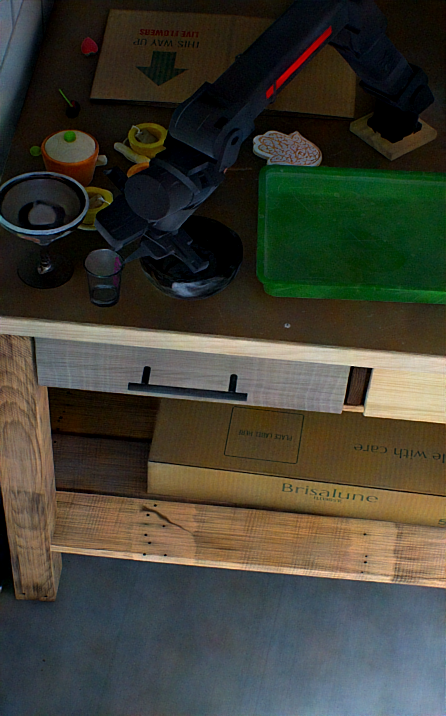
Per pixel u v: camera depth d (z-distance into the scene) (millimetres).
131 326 2027
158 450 2587
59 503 2642
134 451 2715
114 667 2691
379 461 2587
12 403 2249
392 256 2115
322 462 2583
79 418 2756
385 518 2630
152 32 2377
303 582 2811
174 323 2032
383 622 2764
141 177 1781
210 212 2160
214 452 2588
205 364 2108
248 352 2044
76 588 2787
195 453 2586
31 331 2050
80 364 2135
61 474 2679
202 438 2605
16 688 2658
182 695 2661
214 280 1988
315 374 2103
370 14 1863
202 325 2032
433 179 2163
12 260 2092
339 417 2643
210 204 2170
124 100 2280
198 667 2696
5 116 2263
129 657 2704
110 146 2237
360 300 2068
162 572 2815
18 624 2737
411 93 2145
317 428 2627
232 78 1801
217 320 2038
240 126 1798
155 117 2279
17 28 2268
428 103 2190
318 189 2182
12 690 2655
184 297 2013
